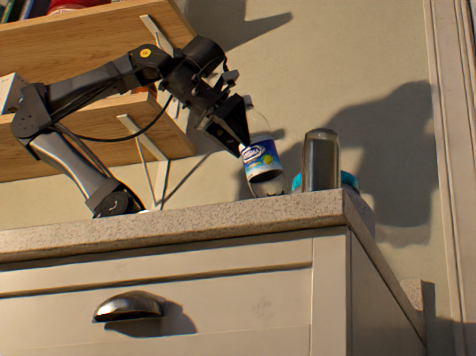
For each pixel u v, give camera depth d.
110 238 0.927
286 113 1.728
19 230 0.973
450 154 1.526
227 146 1.426
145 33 1.807
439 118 1.584
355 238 0.907
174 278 0.905
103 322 0.894
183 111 1.816
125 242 0.925
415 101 1.652
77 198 1.740
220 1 2.021
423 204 1.495
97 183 1.259
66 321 0.908
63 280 0.936
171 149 1.697
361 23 1.836
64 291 0.935
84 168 1.279
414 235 1.460
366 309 0.904
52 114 1.341
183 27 1.788
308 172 1.029
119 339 0.875
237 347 0.823
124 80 1.419
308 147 1.055
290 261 0.869
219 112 1.366
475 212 1.439
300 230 0.890
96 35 1.813
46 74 1.948
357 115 1.671
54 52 1.869
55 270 0.949
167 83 1.398
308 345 0.803
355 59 1.771
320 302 0.829
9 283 0.955
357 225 0.920
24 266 0.965
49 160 1.318
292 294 0.852
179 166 1.717
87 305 0.914
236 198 1.622
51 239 0.950
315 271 0.853
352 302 0.841
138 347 0.854
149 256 0.924
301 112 1.718
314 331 0.810
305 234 0.885
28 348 0.891
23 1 2.019
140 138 1.646
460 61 1.668
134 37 1.820
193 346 0.837
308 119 1.700
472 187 1.472
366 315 0.899
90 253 0.954
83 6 1.873
